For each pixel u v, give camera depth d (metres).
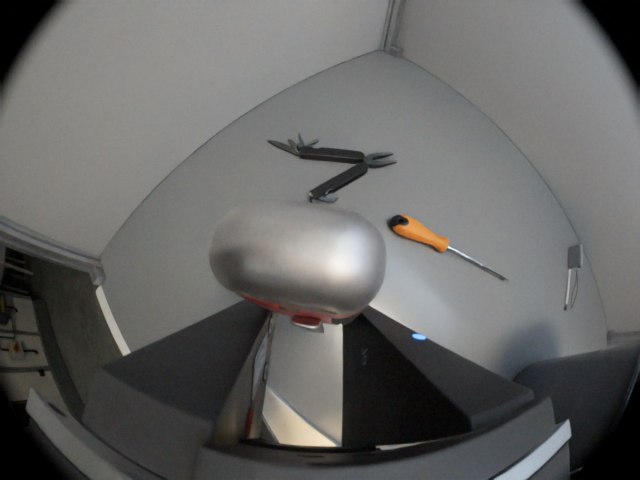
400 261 0.311
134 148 0.255
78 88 0.106
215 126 0.362
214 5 0.160
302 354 0.278
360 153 0.342
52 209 0.163
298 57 0.352
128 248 0.318
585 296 0.270
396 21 0.355
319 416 0.250
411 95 0.408
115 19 0.078
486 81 0.332
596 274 0.270
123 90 0.170
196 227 0.327
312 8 0.256
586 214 0.263
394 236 0.321
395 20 0.351
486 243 0.316
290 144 0.366
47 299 0.916
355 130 0.374
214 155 0.364
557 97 0.195
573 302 0.270
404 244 0.318
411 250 0.315
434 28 0.318
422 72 0.441
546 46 0.134
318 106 0.392
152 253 0.316
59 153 0.135
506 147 0.378
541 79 0.203
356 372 0.073
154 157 0.302
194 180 0.351
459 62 0.350
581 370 0.099
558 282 0.289
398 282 0.303
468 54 0.313
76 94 0.109
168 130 0.287
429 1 0.257
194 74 0.243
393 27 0.374
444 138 0.375
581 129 0.180
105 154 0.213
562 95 0.180
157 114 0.248
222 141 0.372
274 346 0.280
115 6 0.062
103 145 0.200
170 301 0.295
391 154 0.349
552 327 0.263
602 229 0.220
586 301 0.265
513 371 0.249
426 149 0.365
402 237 0.320
